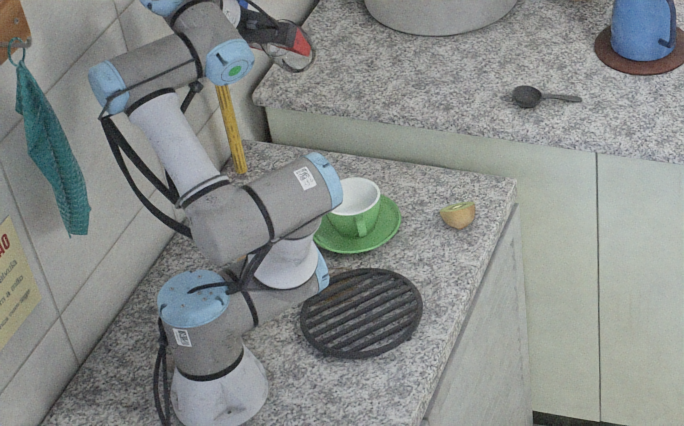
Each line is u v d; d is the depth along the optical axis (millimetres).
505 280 2215
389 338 1918
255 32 1758
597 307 2450
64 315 1820
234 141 2160
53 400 1821
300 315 1927
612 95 2255
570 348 2536
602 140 2158
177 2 1603
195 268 2026
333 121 2292
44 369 1790
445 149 2280
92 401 1819
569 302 2457
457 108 2220
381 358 1888
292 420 1798
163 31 1977
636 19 2270
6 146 1643
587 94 2256
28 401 1763
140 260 2001
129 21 1881
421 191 2174
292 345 1905
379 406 1819
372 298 1963
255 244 1548
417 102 2232
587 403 2629
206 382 1747
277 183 1563
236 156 2179
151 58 1551
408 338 1909
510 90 2262
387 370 1870
